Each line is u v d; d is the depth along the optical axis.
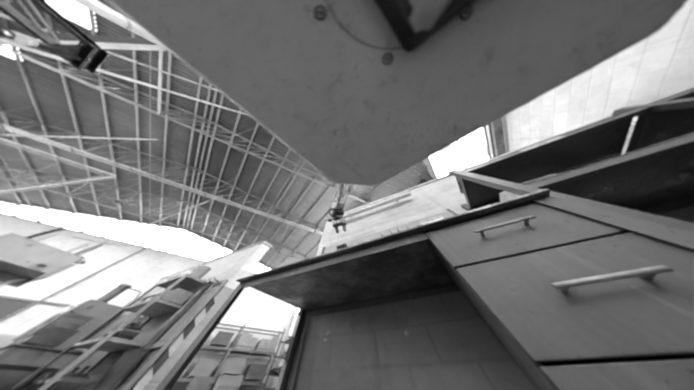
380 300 0.898
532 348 0.244
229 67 0.116
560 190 0.692
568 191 0.695
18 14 1.494
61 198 10.048
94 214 11.230
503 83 0.120
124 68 6.668
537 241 0.381
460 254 0.437
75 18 5.658
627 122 0.874
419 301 0.829
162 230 12.531
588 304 0.259
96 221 10.993
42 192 9.554
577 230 0.365
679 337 0.203
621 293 0.255
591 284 0.278
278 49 0.110
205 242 13.297
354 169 0.164
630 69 1.329
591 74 1.523
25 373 1.901
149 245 10.860
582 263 0.309
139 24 0.104
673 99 0.775
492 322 0.393
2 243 3.086
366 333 0.802
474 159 4.032
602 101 1.565
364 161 0.159
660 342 0.205
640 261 0.277
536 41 0.107
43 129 7.557
